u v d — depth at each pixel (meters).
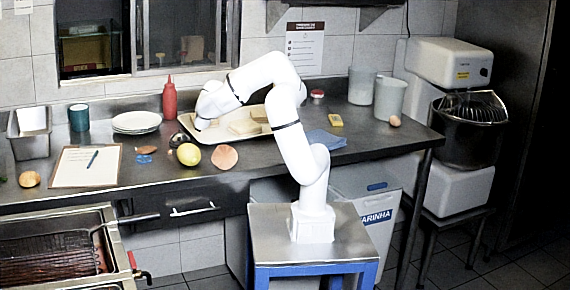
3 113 1.789
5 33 1.700
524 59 2.193
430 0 2.482
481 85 2.244
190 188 1.566
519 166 2.312
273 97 1.250
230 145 1.804
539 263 2.581
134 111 2.033
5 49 1.723
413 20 2.484
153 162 1.642
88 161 1.609
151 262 2.380
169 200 1.564
